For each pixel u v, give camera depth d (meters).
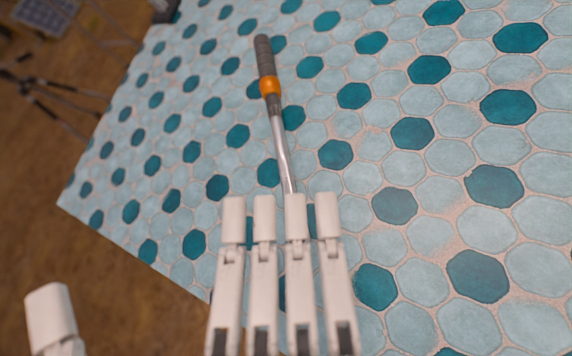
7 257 1.888
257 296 0.121
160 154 0.378
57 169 2.018
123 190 0.386
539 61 0.216
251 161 0.305
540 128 0.201
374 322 0.203
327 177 0.259
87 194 0.420
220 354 0.108
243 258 0.136
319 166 0.267
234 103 0.350
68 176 1.916
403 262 0.208
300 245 0.137
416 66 0.260
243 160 0.311
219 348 0.110
